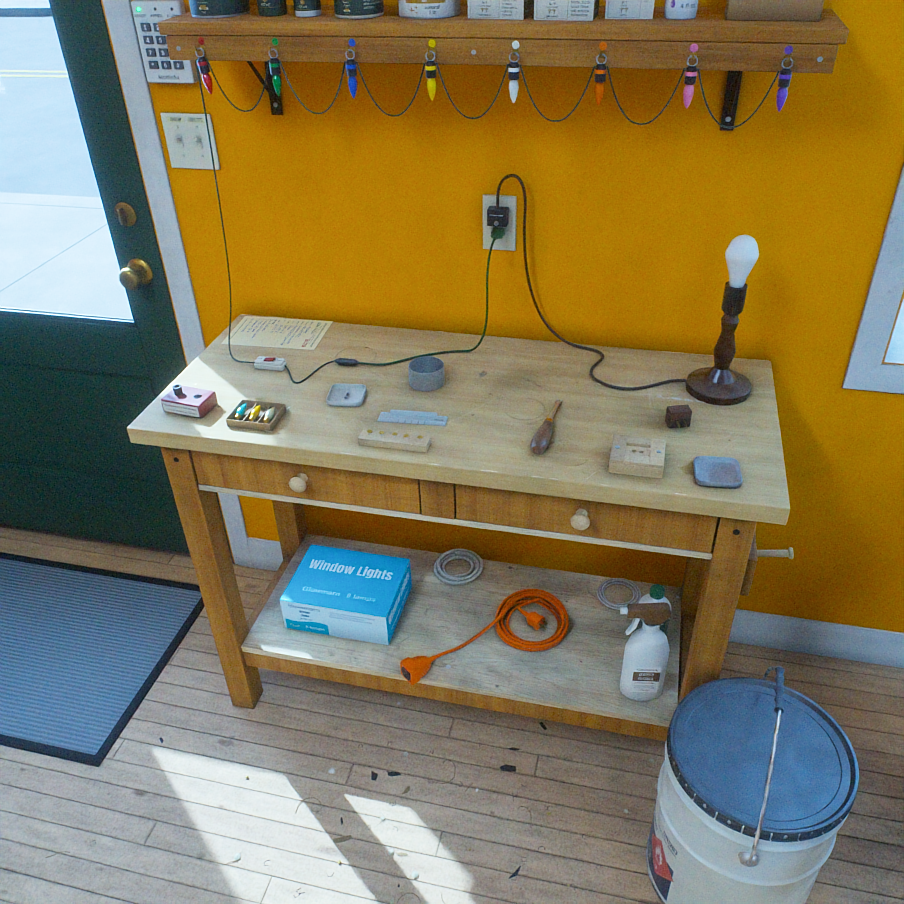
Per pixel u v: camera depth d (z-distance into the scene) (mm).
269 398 1669
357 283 1891
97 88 1770
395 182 1734
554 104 1573
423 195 1736
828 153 1509
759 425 1545
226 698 2126
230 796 1901
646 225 1662
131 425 1602
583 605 2054
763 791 1440
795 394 1793
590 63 1332
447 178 1703
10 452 2499
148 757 1990
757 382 1670
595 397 1640
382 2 1417
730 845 1433
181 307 2036
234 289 1978
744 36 1259
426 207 1749
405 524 2280
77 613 2376
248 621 2109
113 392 2261
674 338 1786
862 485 1880
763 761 1488
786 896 1504
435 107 1628
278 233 1866
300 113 1698
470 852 1779
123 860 1782
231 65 1675
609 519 1490
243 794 1904
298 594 1979
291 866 1764
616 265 1724
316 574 2033
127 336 2136
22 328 2205
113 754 1999
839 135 1488
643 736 1818
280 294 1956
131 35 1679
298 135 1725
